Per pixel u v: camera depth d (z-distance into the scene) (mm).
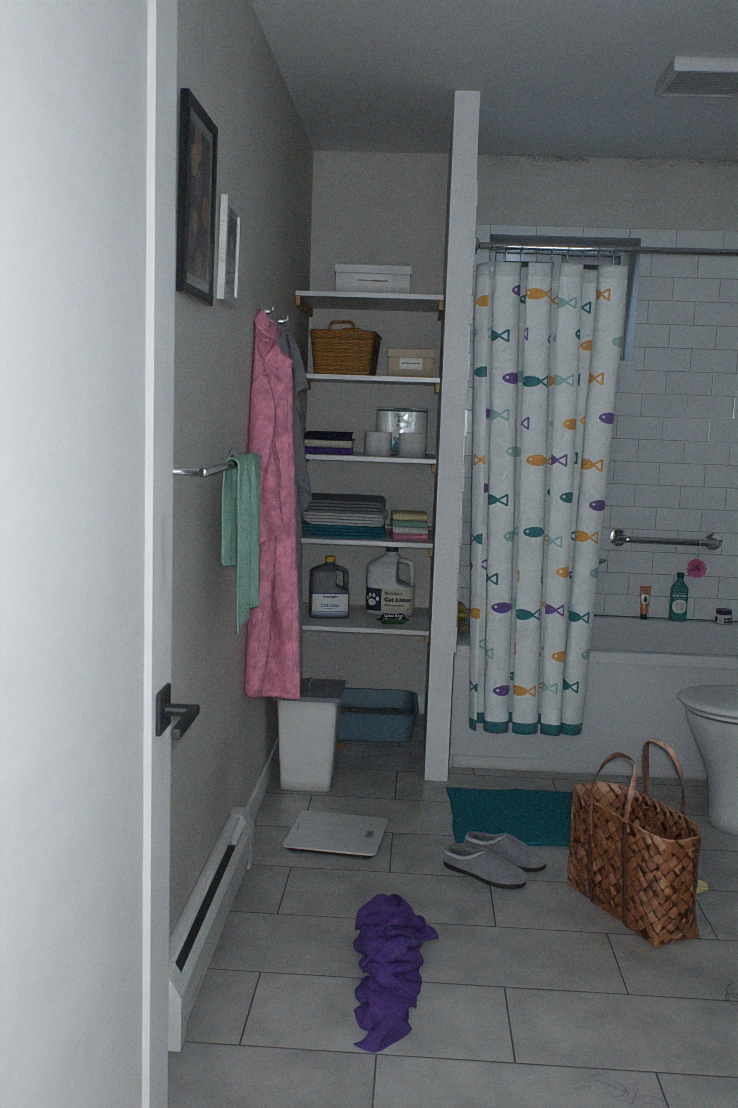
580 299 3660
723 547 4628
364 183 4502
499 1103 2100
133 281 1363
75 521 1172
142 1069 1589
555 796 3788
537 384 3691
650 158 4418
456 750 4056
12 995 1041
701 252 3654
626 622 4636
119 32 1257
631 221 4465
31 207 1004
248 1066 2190
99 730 1297
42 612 1080
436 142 4283
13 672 1009
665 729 4000
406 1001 2346
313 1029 2329
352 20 2975
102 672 1299
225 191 2619
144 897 1552
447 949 2698
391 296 4054
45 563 1083
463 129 3603
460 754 4057
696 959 2691
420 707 4799
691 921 2774
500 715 3862
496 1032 2342
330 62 3342
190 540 2386
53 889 1151
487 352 3812
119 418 1326
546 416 3726
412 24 2990
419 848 3317
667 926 2731
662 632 4629
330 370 4172
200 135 2239
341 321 4117
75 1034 1251
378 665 4794
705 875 3193
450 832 3453
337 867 3158
